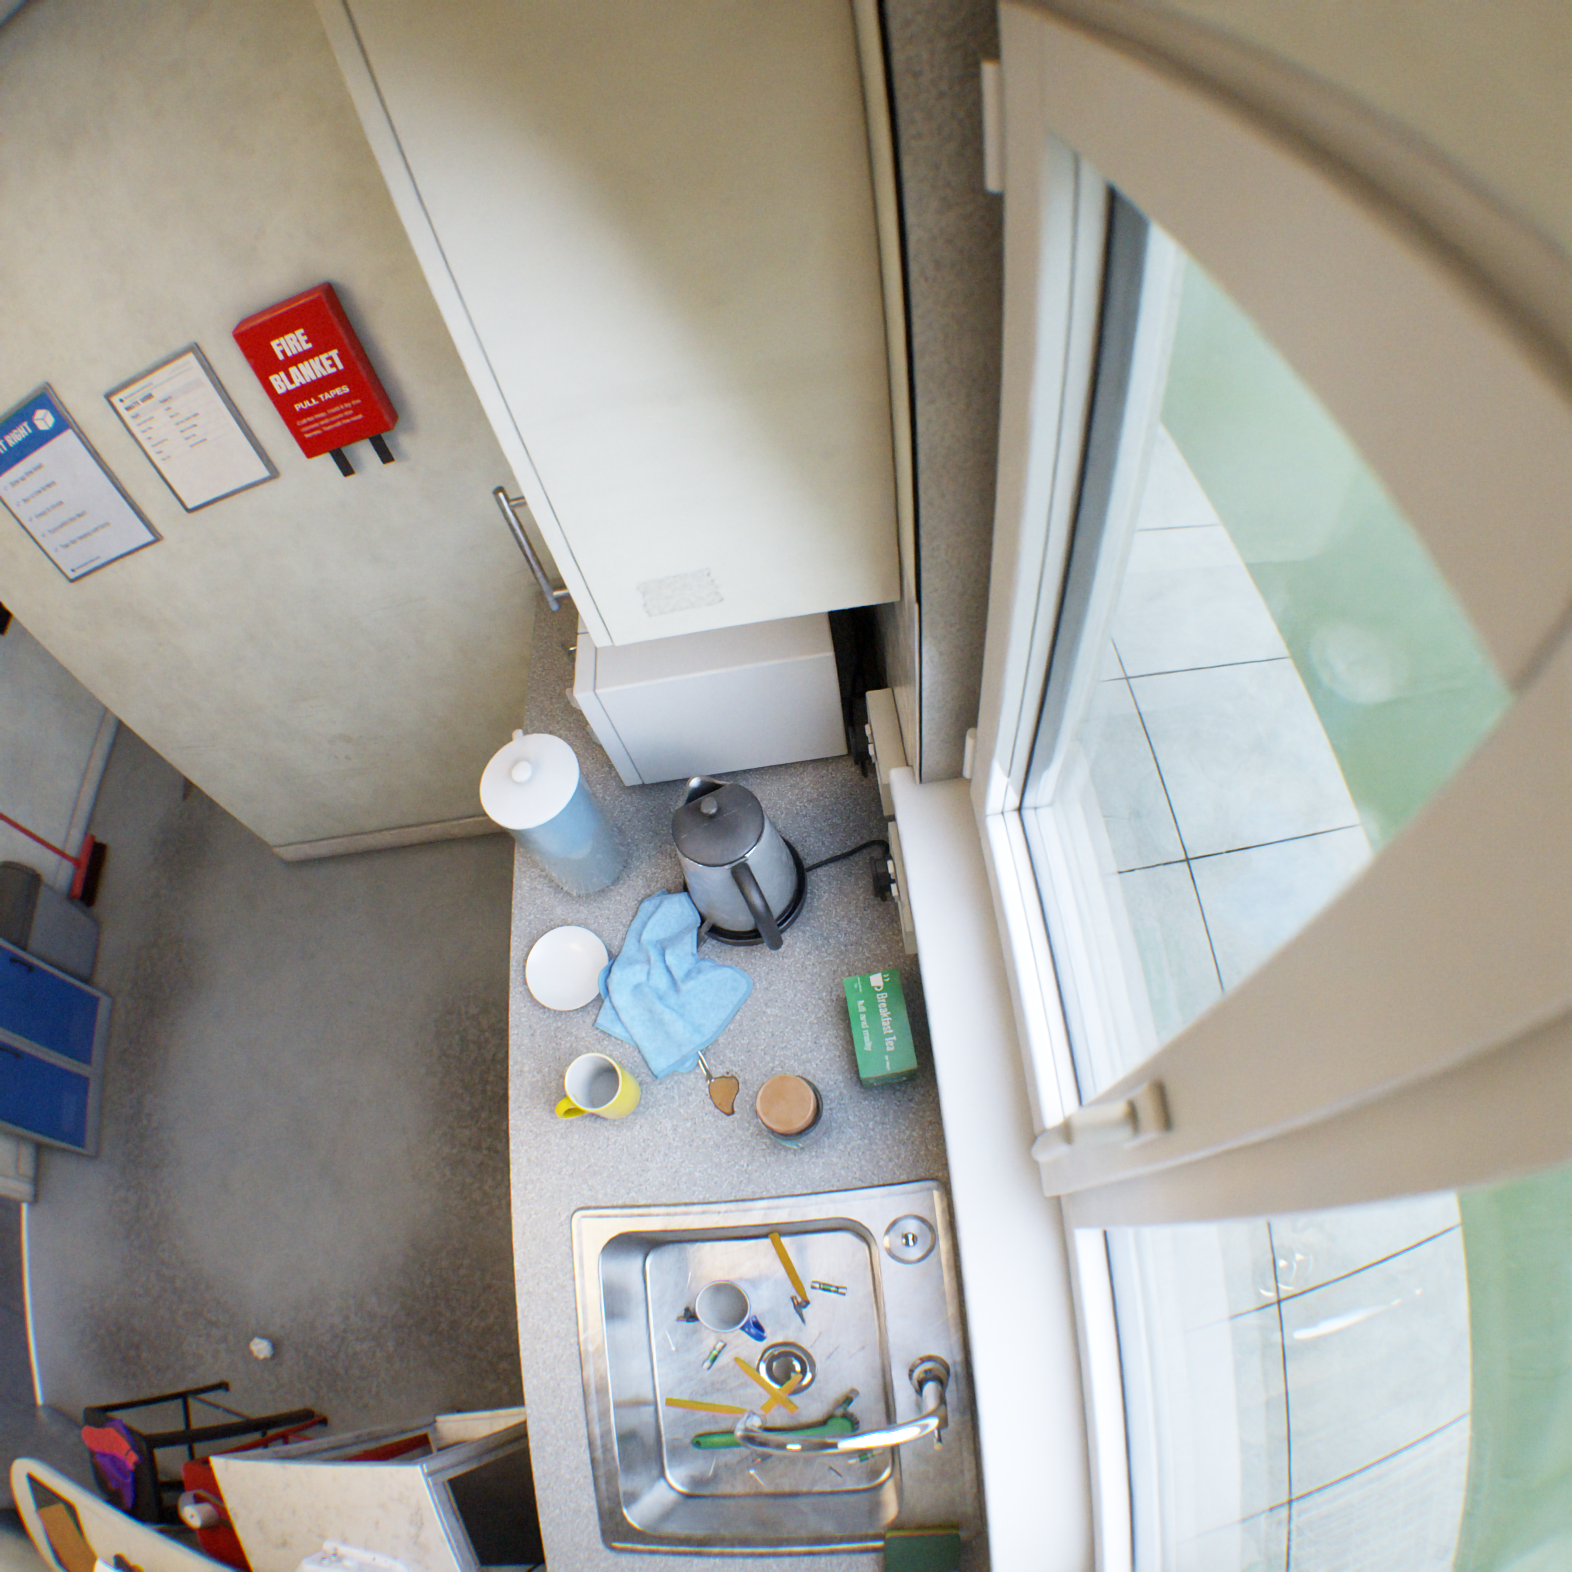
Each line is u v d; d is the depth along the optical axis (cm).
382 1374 168.7
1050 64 25.0
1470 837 14.3
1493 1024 13.4
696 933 119.5
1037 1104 73.1
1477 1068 16.1
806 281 53.0
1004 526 56.5
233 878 251.2
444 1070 210.9
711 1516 87.0
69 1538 64.8
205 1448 152.9
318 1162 200.4
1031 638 62.9
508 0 31.8
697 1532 81.1
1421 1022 16.4
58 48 43.4
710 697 117.9
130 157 67.8
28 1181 196.7
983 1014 86.5
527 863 133.8
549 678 152.0
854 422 64.5
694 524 72.8
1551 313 9.5
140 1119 210.5
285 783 213.0
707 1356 107.8
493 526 147.4
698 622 84.1
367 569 151.5
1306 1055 22.9
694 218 47.8
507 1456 137.4
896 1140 105.9
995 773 79.6
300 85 69.4
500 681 186.9
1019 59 27.8
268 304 98.6
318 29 62.7
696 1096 112.4
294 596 154.0
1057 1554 55.5
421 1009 220.4
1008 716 71.3
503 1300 178.4
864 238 50.1
